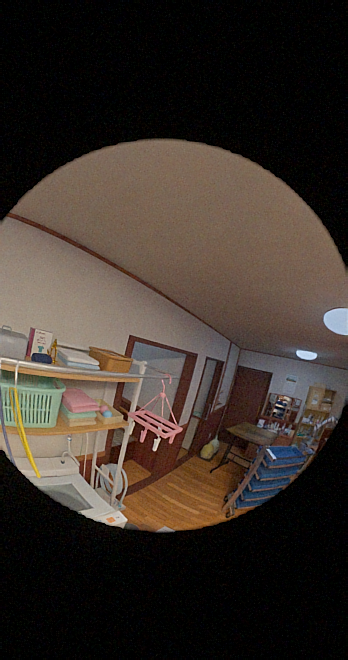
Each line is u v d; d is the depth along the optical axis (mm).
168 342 1653
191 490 1812
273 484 1074
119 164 297
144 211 520
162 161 279
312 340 1406
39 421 532
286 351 2588
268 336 1933
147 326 1403
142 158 272
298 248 427
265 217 376
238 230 492
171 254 801
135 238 720
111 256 959
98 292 1019
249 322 1605
